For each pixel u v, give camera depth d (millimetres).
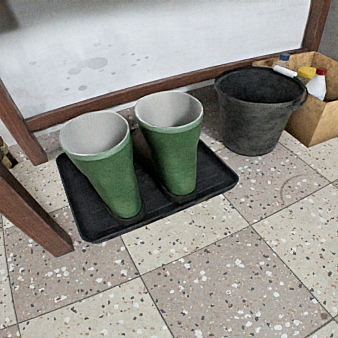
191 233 548
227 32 744
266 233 535
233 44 786
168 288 464
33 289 467
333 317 400
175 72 774
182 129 412
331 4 779
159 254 516
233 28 742
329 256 484
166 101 510
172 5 616
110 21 582
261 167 674
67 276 487
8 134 669
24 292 462
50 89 639
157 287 466
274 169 666
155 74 749
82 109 678
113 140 499
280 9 756
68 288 469
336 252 489
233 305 433
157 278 479
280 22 795
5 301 447
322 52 916
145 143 642
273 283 457
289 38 864
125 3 564
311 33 842
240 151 695
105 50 631
